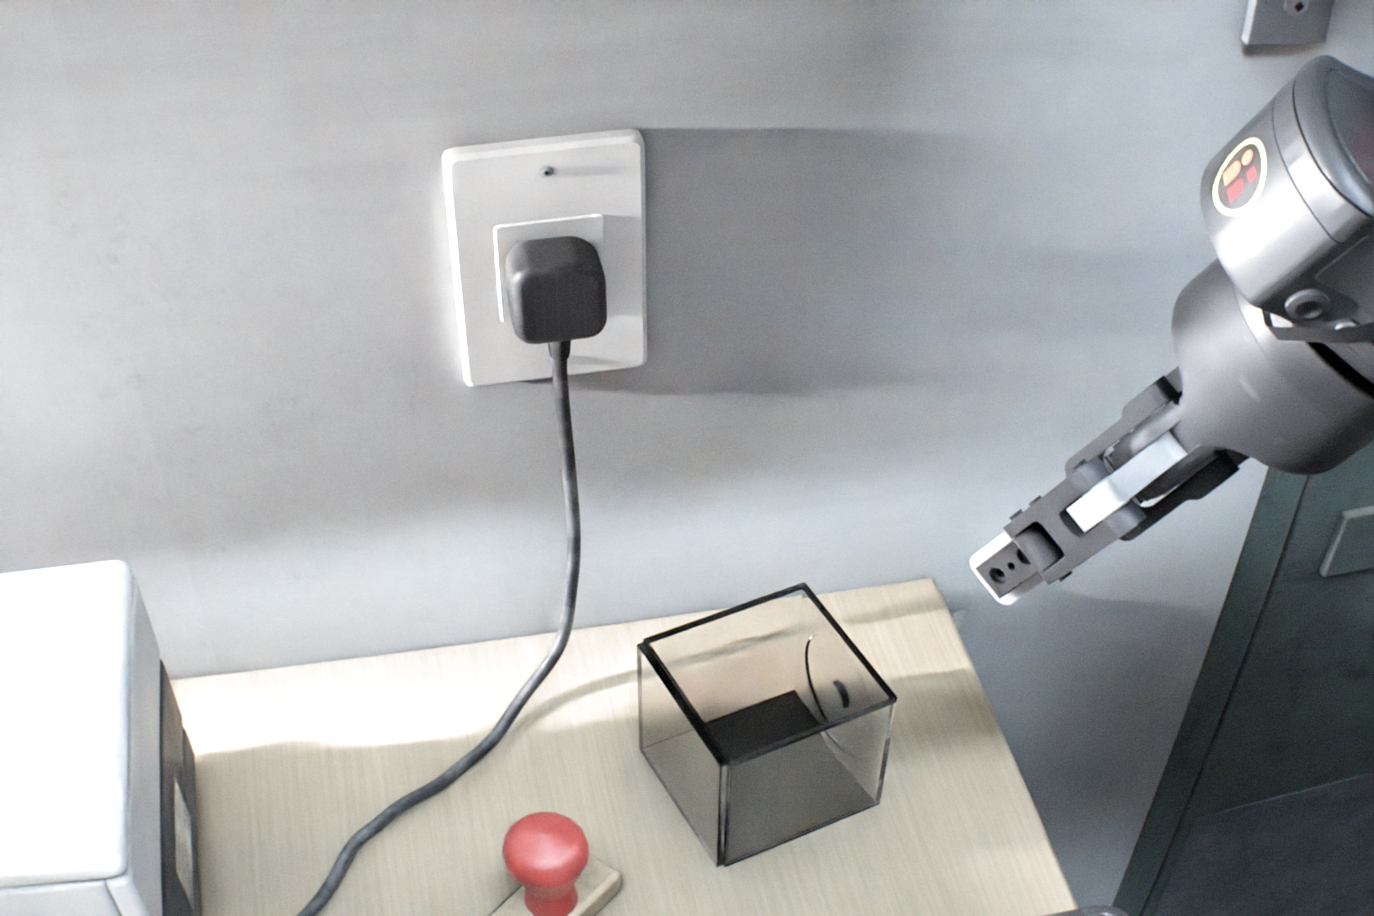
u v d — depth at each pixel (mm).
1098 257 713
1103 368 759
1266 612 924
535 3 581
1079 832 1033
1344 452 469
